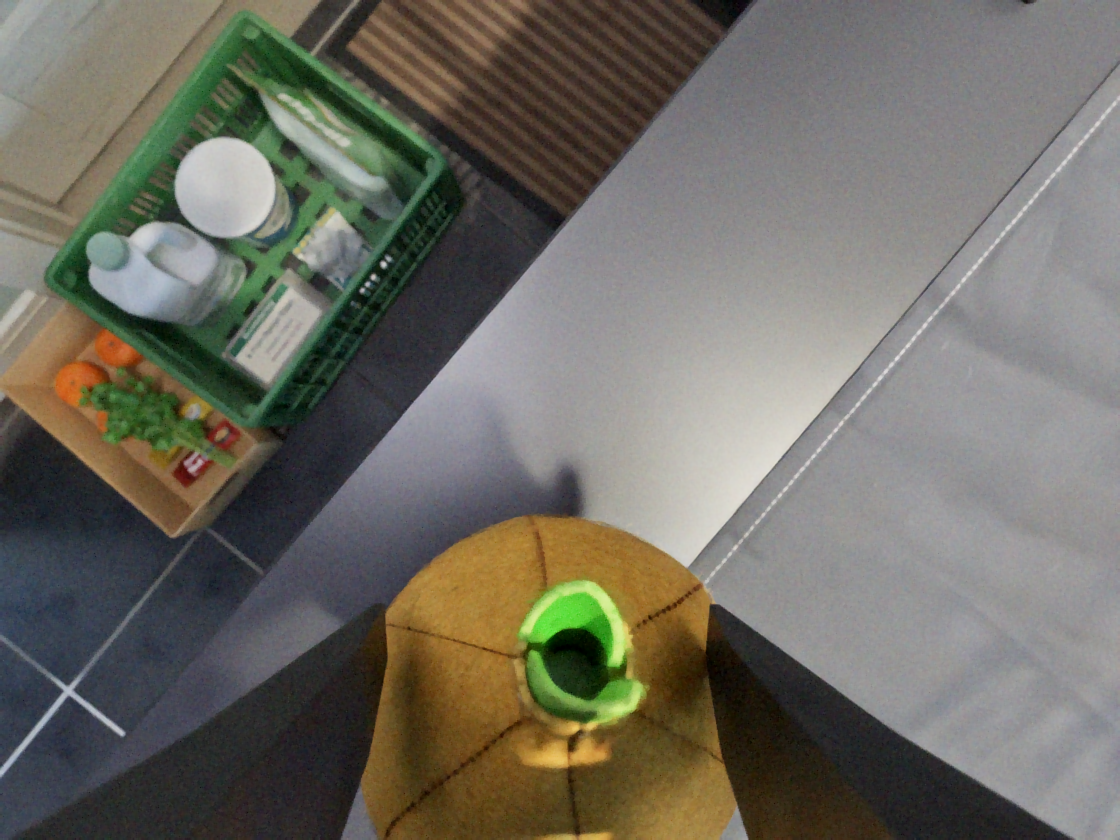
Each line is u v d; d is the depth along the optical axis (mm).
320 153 927
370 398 1118
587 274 253
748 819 103
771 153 254
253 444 1006
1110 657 258
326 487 1118
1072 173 255
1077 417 257
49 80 939
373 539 253
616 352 254
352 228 1092
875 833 72
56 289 909
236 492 1102
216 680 252
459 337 1120
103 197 908
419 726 116
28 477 1109
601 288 253
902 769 79
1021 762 258
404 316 1117
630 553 133
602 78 1113
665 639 118
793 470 255
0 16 842
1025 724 258
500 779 107
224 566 1117
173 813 71
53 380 1097
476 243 1118
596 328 254
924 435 255
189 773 77
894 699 257
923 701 257
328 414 1117
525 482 254
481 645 112
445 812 113
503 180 1115
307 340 916
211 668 252
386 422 1119
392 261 1014
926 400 255
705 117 253
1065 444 257
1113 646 258
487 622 115
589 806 107
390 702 122
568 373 254
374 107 914
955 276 255
